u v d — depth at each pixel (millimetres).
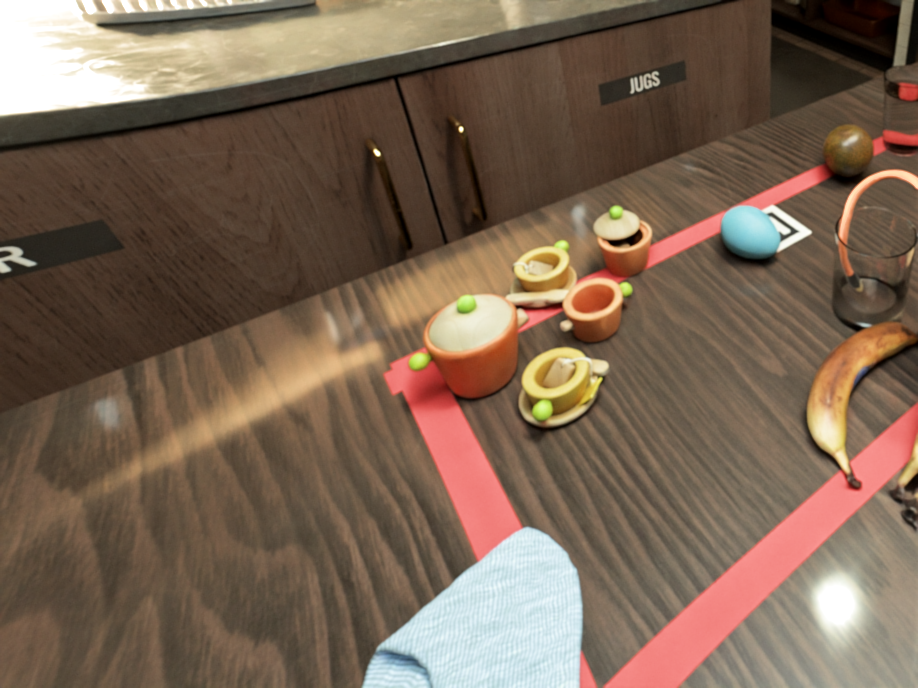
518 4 1026
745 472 543
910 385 622
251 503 528
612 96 1097
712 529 504
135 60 798
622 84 1101
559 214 839
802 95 2815
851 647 443
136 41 844
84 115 704
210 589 486
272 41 865
